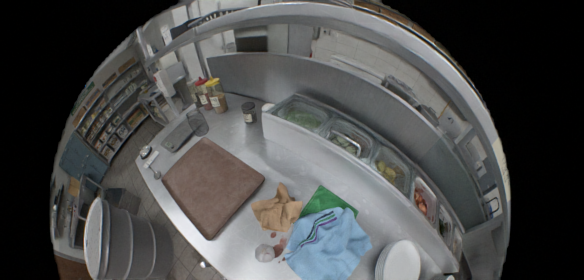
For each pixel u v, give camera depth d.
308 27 0.310
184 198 0.421
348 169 0.380
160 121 1.654
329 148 0.363
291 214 0.349
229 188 0.431
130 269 0.576
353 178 0.396
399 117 0.294
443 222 0.338
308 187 0.437
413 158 0.365
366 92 0.306
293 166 0.461
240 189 0.430
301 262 0.363
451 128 0.888
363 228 0.397
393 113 0.300
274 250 0.378
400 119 0.297
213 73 0.538
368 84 0.275
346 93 0.358
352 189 0.438
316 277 0.352
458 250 0.266
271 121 0.403
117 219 0.543
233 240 0.385
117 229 0.516
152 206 1.308
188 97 1.563
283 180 0.444
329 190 0.435
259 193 0.430
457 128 0.746
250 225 0.399
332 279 0.333
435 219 0.296
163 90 0.359
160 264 0.941
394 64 0.911
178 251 1.161
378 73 1.104
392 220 0.404
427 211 0.353
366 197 0.420
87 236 0.339
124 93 1.006
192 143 0.506
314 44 1.410
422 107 1.020
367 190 0.392
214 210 0.409
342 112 0.405
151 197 1.346
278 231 0.395
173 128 0.557
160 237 1.017
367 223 0.402
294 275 0.357
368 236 0.383
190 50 0.698
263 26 0.228
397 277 0.302
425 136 0.262
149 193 1.366
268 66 0.400
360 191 0.419
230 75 0.521
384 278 0.287
